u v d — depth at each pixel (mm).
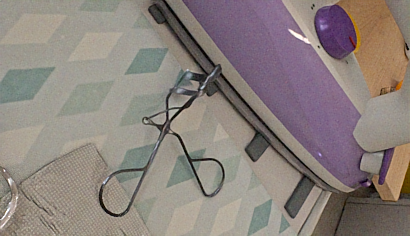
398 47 558
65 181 132
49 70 138
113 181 145
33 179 124
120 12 167
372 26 499
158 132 166
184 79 185
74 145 139
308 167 257
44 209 125
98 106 149
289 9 173
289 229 214
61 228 127
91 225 135
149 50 173
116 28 163
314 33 180
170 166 167
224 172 182
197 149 180
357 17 468
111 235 139
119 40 163
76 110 143
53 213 126
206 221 173
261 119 233
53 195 128
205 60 215
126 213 144
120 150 152
